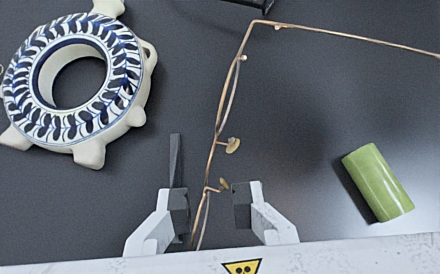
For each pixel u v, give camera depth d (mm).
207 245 312
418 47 346
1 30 421
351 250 127
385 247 126
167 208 164
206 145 342
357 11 367
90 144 324
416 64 340
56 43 358
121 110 326
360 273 119
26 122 331
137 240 148
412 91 332
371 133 325
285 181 321
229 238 311
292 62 358
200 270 125
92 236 328
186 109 357
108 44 347
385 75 341
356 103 336
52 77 374
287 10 379
